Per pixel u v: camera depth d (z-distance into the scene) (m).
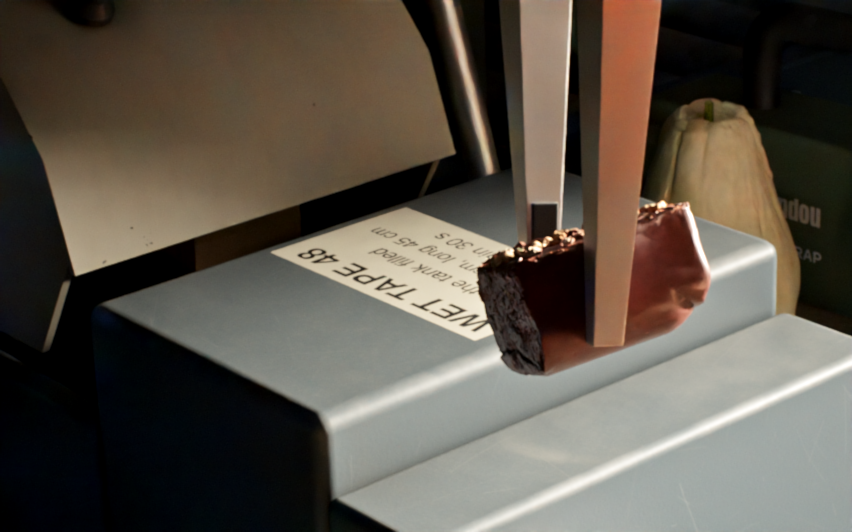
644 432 0.743
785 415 0.771
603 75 0.592
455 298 0.781
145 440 0.783
